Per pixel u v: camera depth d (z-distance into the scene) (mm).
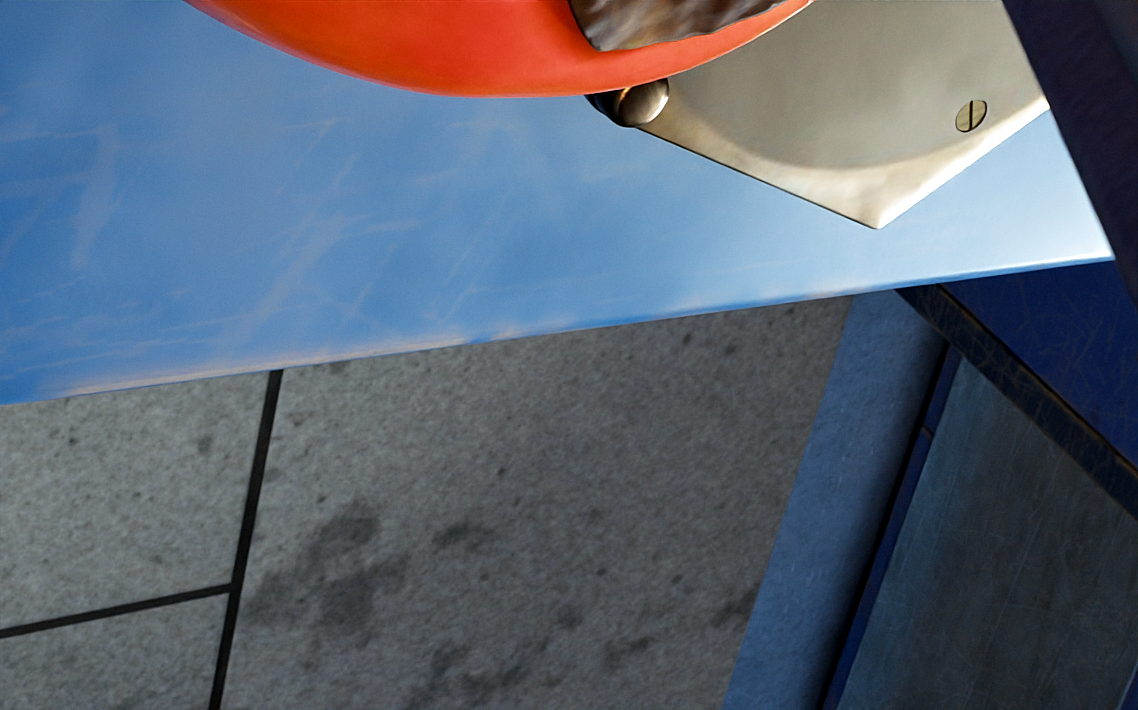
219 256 269
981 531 1593
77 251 259
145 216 261
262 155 264
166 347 272
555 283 295
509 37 166
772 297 315
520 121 279
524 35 167
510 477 1484
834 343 1560
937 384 1610
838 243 315
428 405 1418
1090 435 1433
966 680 1623
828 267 317
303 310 278
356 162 271
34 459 1300
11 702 1386
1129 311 1396
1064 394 1446
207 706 1465
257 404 1355
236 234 268
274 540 1417
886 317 1565
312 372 1361
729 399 1541
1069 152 51
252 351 278
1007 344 1478
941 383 1607
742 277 310
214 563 1404
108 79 249
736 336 1512
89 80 248
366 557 1461
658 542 1583
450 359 1407
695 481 1568
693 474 1563
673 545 1592
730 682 1702
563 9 166
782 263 312
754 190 303
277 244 272
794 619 1692
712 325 1497
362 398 1390
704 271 306
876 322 1563
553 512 1519
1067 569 1535
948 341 1519
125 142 254
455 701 1572
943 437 1610
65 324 263
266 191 267
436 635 1529
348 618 1482
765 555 1644
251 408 1354
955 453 1602
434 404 1420
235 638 1445
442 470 1452
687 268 305
